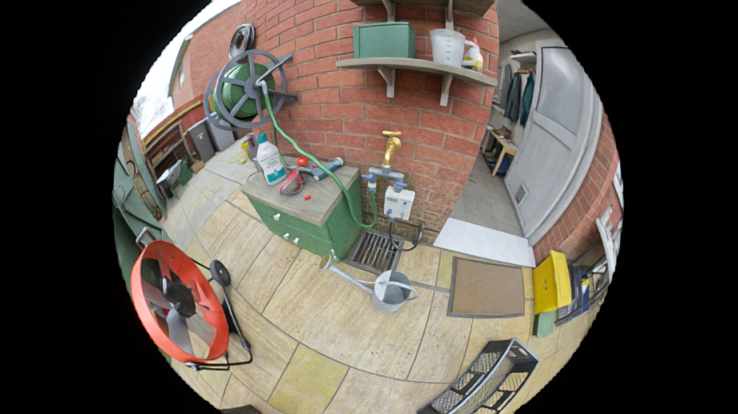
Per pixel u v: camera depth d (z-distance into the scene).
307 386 0.377
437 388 0.350
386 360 0.529
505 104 1.535
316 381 0.413
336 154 0.809
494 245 0.974
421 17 0.237
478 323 0.600
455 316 0.663
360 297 0.798
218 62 1.976
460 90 0.398
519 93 1.108
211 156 2.469
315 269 0.916
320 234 0.678
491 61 0.259
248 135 1.140
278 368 0.428
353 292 0.819
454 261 0.920
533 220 0.878
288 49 0.435
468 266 0.871
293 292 0.796
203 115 2.135
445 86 0.382
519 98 1.145
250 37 0.331
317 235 0.700
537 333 0.319
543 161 0.782
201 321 0.331
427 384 0.386
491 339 0.494
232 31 1.411
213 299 0.538
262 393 0.241
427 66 0.269
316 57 0.461
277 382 0.352
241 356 0.406
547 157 0.717
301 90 0.597
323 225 0.607
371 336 0.634
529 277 0.709
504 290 0.694
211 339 0.309
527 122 0.970
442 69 0.260
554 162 0.622
